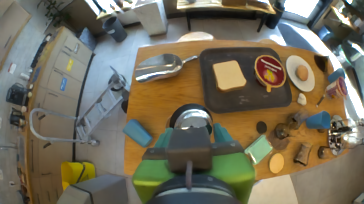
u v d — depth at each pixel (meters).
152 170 0.086
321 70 0.380
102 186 0.934
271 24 1.443
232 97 0.431
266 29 1.540
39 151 0.875
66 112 1.404
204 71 0.470
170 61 0.492
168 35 1.767
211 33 1.654
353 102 0.888
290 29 1.471
